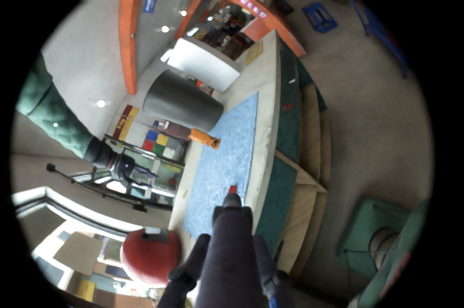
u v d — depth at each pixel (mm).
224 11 6617
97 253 417
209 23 5722
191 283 51
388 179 310
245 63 494
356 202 488
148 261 288
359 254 256
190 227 400
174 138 4824
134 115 3932
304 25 1217
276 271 52
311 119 604
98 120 2458
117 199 1198
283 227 316
